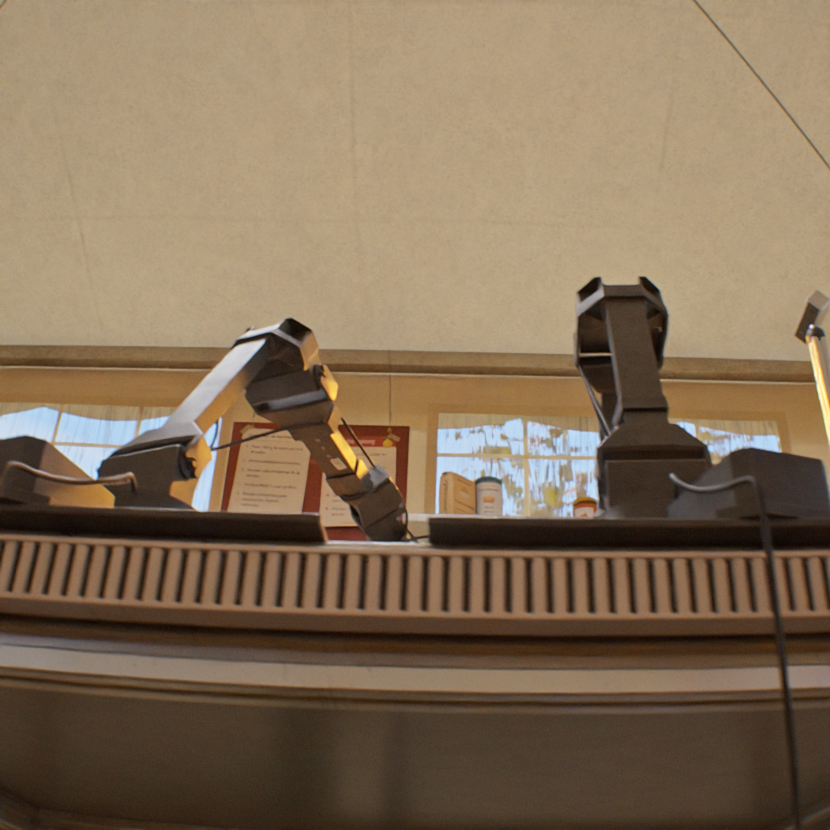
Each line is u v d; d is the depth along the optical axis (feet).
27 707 2.910
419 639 2.018
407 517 4.326
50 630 2.044
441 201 8.937
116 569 1.976
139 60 8.124
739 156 8.518
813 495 2.120
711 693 1.936
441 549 2.136
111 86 8.274
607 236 9.101
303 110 8.395
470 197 8.896
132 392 10.003
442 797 3.793
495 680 1.966
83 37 7.989
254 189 8.894
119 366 10.107
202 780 3.730
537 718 2.692
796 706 2.032
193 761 3.413
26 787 4.328
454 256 9.308
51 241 9.336
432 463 9.507
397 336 9.959
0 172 8.846
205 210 9.050
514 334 9.879
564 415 9.787
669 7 7.678
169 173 8.806
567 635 2.014
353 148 8.617
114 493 2.590
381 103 8.323
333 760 3.255
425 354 9.984
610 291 3.497
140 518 2.098
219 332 10.006
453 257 9.315
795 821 1.524
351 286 9.563
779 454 2.155
